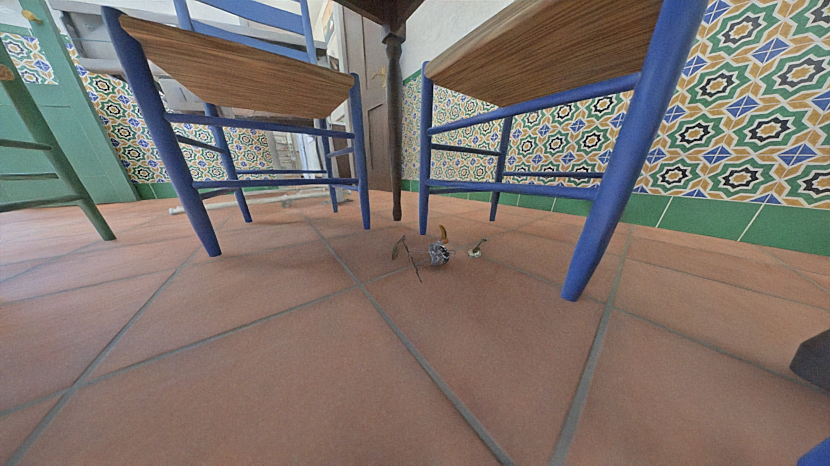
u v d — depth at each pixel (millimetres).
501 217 854
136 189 1354
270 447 126
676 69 163
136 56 276
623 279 346
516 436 134
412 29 1496
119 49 264
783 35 440
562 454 124
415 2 450
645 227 726
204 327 227
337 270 370
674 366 183
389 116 610
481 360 193
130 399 149
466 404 155
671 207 681
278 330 226
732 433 129
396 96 583
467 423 142
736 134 539
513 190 323
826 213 451
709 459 117
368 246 494
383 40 542
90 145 1075
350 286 318
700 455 120
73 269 355
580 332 227
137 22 264
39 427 125
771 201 516
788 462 112
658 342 211
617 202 216
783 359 184
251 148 1704
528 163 1052
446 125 414
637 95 185
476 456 124
